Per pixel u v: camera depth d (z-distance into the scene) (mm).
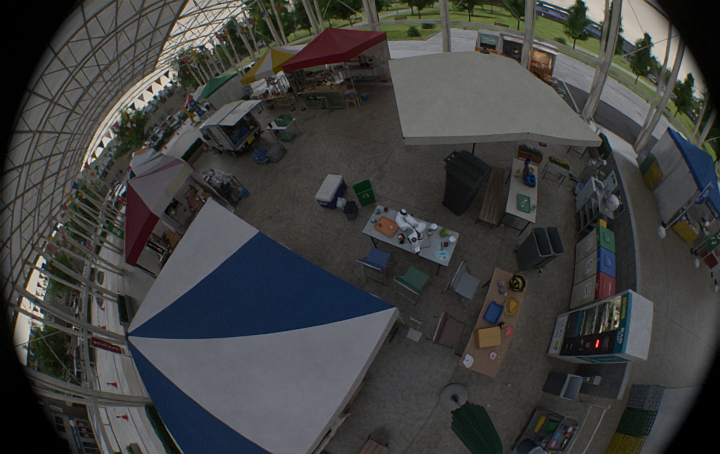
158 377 842
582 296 2235
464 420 1387
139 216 3296
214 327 1166
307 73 8836
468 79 2042
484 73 2009
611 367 1192
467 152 3240
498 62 1981
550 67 5014
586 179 3307
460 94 2039
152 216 3445
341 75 8702
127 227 3101
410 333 2559
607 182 2394
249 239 1893
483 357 2196
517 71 1901
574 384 1591
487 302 2532
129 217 3179
